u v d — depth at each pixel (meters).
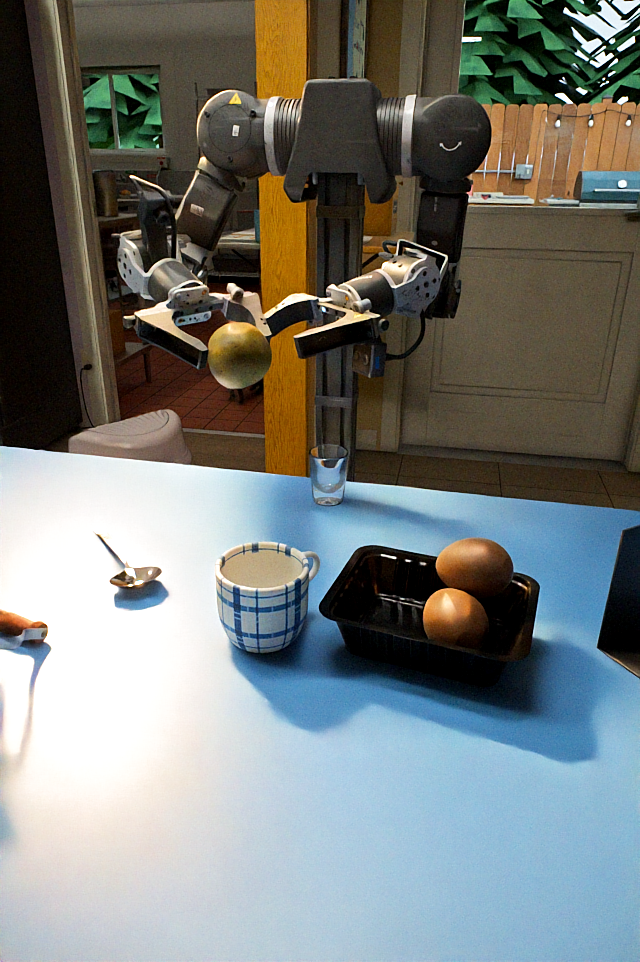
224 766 0.522
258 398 3.713
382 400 2.929
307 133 0.928
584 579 0.768
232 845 0.461
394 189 0.994
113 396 3.260
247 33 6.534
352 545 0.834
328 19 1.787
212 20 6.549
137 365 4.322
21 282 2.695
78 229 2.890
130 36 6.749
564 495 2.621
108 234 7.205
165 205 0.796
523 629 0.601
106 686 0.602
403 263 0.827
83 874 0.441
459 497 0.961
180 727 0.558
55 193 2.854
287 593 0.613
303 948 0.400
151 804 0.490
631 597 0.648
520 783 0.510
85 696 0.590
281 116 0.937
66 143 2.756
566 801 0.495
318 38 1.696
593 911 0.422
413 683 0.609
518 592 0.677
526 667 0.630
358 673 0.620
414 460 2.928
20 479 1.003
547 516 0.909
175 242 0.817
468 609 0.617
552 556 0.814
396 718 0.570
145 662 0.632
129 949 0.398
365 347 0.843
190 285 0.794
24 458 1.076
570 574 0.778
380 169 0.927
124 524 0.878
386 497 0.958
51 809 0.485
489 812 0.486
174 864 0.448
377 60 2.428
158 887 0.433
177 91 6.865
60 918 0.415
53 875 0.440
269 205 1.743
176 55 6.735
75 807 0.487
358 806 0.490
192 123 6.959
